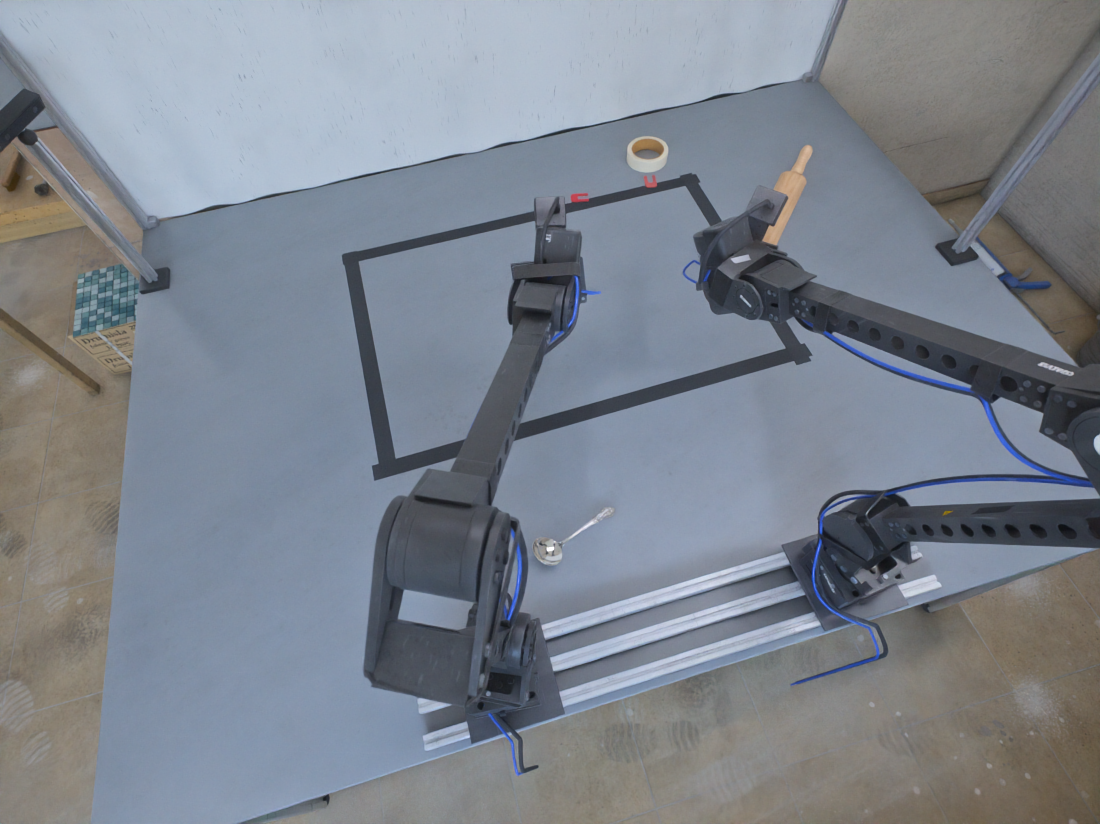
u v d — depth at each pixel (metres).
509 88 1.432
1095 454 0.466
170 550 1.038
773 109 1.570
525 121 1.512
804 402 1.126
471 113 1.450
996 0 1.760
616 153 1.512
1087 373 0.484
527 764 1.551
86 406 2.181
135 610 0.989
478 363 1.206
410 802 1.522
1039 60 1.996
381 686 0.412
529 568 0.992
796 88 1.610
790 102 1.581
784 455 1.073
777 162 1.466
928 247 1.304
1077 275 2.209
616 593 0.965
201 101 1.272
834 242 1.325
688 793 1.504
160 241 1.427
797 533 1.001
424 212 1.436
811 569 0.919
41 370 2.274
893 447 1.071
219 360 1.241
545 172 1.488
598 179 1.466
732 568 0.956
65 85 1.183
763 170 1.454
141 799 0.854
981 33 1.842
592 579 0.978
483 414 0.535
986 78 1.999
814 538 0.969
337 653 0.939
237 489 1.090
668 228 1.371
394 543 0.403
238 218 1.456
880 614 0.931
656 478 1.062
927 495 1.023
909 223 1.343
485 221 1.411
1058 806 1.459
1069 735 1.530
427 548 0.399
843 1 1.456
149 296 1.340
